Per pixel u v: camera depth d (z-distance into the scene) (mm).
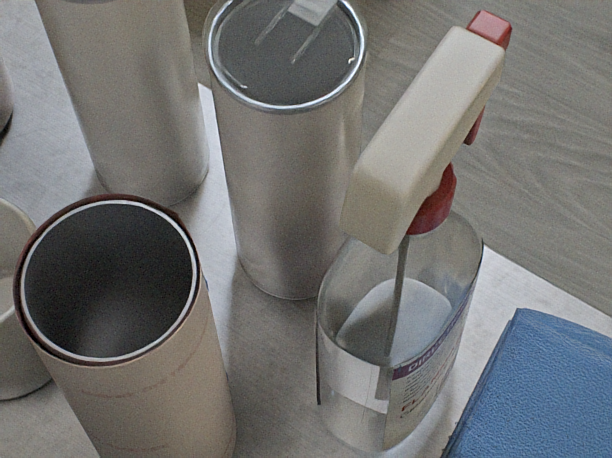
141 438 516
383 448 613
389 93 1699
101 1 524
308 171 540
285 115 495
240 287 676
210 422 551
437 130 408
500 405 629
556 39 1739
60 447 632
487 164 1638
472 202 1610
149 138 630
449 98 414
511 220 1595
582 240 1578
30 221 591
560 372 635
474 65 419
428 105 413
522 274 676
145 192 680
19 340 590
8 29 768
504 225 1592
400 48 1737
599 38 1738
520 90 1697
